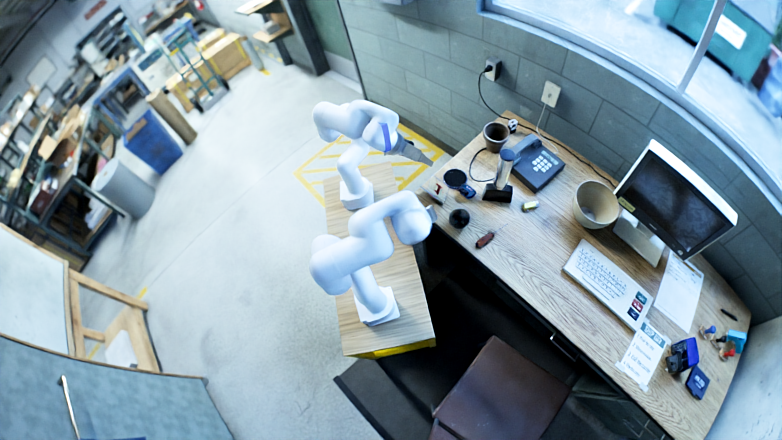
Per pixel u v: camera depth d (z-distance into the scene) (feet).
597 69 2.671
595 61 2.623
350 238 2.138
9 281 2.286
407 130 7.645
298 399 4.932
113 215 8.266
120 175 7.109
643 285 2.577
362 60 6.856
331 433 4.528
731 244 2.068
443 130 6.474
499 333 4.888
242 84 10.917
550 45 2.978
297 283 6.128
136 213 8.116
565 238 3.082
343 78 9.414
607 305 2.553
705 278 2.319
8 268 2.367
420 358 4.959
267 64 11.316
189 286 6.610
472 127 5.575
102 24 13.381
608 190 2.867
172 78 10.285
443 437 2.396
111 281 7.320
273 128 8.839
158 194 8.706
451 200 3.613
